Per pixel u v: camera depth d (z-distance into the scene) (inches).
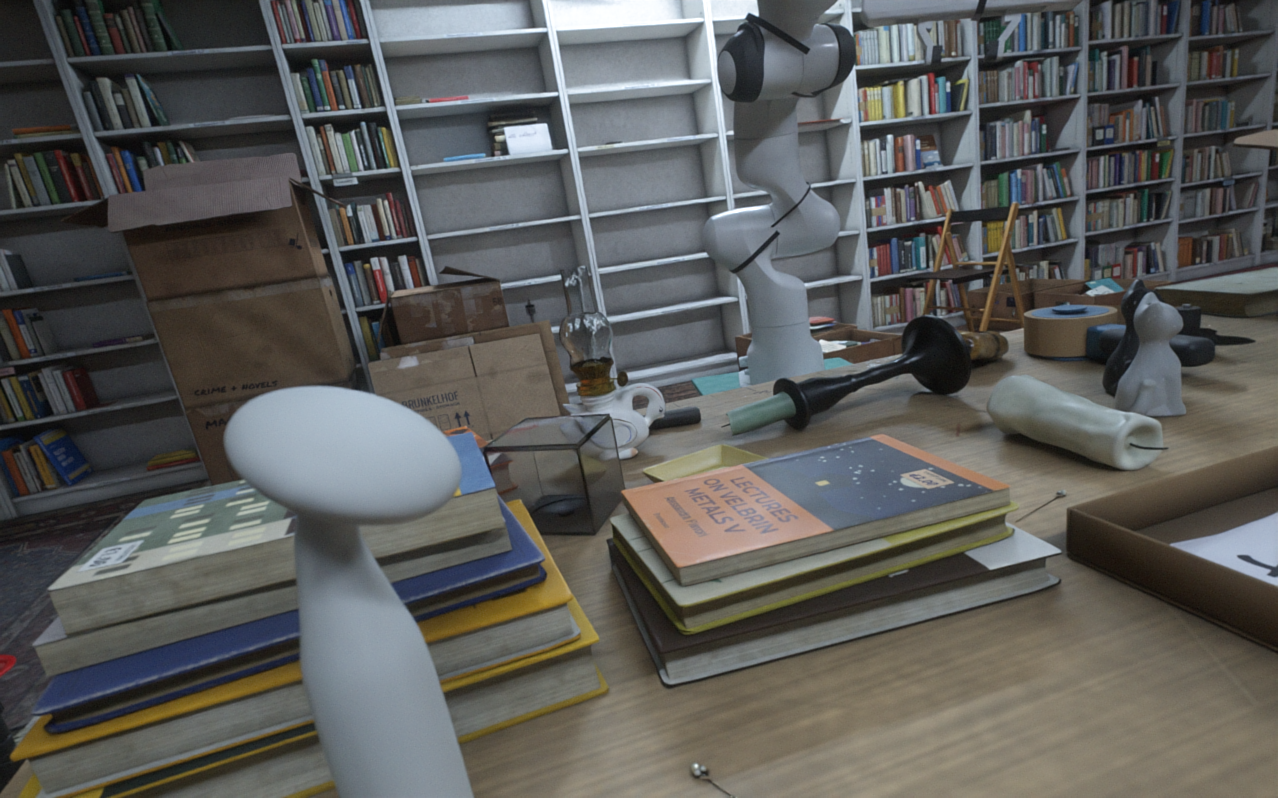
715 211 153.27
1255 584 11.91
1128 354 25.36
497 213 143.87
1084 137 169.48
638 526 16.37
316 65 120.15
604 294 154.34
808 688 12.60
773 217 50.01
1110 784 9.82
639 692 13.13
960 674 12.42
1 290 115.33
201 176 116.10
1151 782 9.76
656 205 142.70
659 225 154.45
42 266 123.43
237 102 126.40
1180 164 180.11
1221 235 190.91
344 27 120.55
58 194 114.66
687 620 13.25
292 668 11.45
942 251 149.68
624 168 149.39
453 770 8.44
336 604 7.47
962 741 10.93
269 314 107.21
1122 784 9.79
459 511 12.58
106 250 125.66
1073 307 31.94
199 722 11.05
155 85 122.31
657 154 150.78
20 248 121.93
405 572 12.71
